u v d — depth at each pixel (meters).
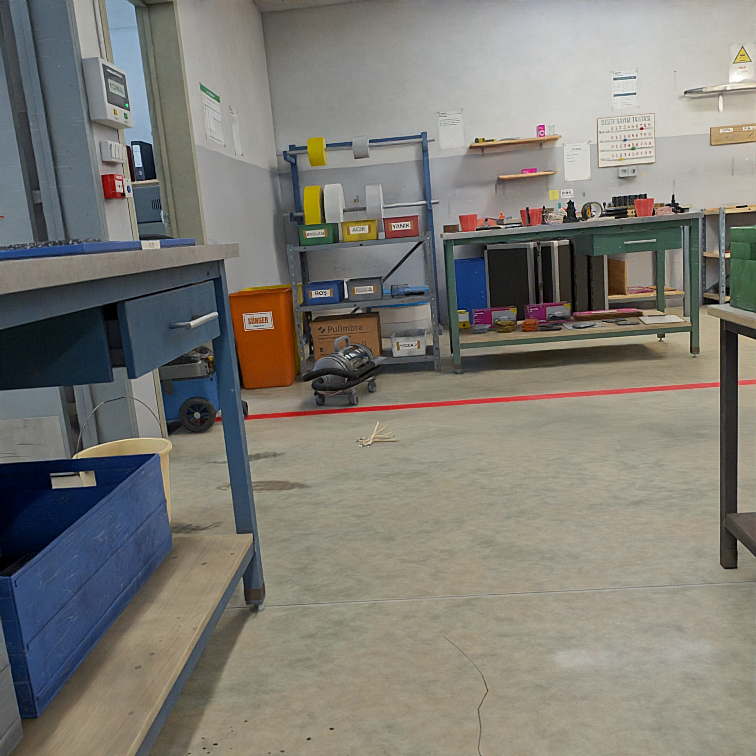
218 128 4.620
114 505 1.404
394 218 4.390
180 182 4.087
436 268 6.490
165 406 3.524
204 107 4.348
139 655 1.248
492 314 4.710
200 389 3.522
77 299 0.960
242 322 4.390
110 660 1.241
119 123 2.929
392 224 4.398
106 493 1.666
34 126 2.777
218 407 3.665
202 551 1.652
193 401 3.510
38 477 1.669
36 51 2.724
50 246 1.115
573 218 4.209
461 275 6.082
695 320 4.219
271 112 6.348
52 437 2.987
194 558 1.618
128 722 1.073
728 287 6.077
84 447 3.011
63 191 2.817
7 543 1.705
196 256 1.352
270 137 6.227
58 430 2.980
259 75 5.967
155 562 1.580
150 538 1.562
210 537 1.727
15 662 1.085
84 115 2.766
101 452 2.394
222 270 1.634
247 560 1.677
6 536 1.702
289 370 4.467
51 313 0.892
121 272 1.016
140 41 3.956
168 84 3.990
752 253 1.638
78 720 1.087
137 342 1.147
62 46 2.715
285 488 2.638
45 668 1.128
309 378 3.689
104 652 1.267
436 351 4.493
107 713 1.098
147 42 3.943
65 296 0.929
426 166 6.330
